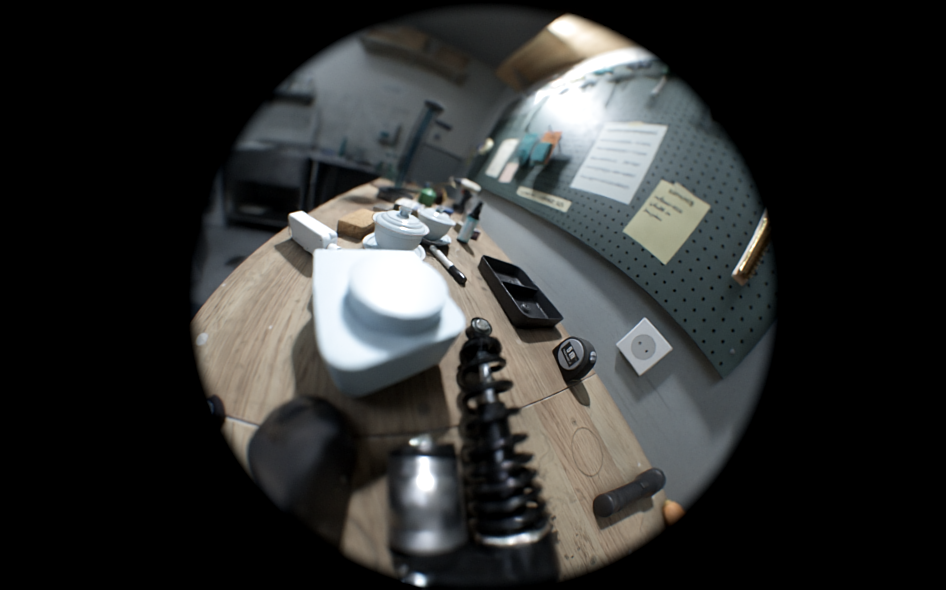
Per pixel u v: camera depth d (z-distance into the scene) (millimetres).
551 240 491
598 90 279
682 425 135
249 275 95
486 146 869
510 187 680
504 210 735
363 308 87
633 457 156
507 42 515
